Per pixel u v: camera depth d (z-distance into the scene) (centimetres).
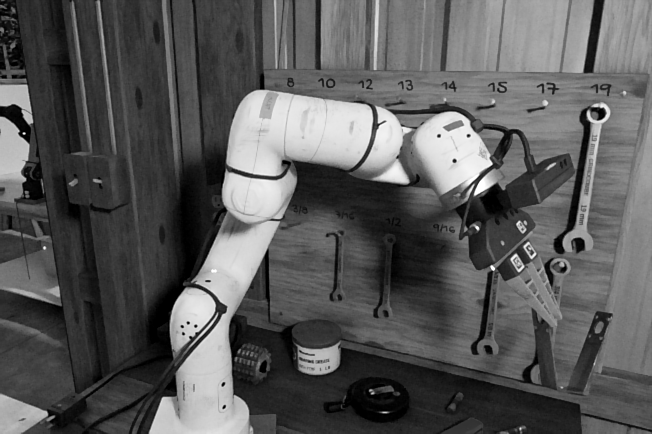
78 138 146.7
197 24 105.6
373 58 96.4
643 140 79.0
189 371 69.0
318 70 95.8
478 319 95.9
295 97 59.7
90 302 160.5
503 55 87.3
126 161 104.9
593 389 92.2
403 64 94.5
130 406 90.6
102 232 113.3
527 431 86.0
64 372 248.8
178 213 127.9
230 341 111.3
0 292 335.0
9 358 260.1
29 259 328.3
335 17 93.5
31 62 138.9
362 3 90.8
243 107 59.1
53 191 149.0
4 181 297.4
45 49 135.5
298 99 59.4
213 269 76.4
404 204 95.9
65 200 148.0
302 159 60.8
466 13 87.9
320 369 100.5
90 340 162.4
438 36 92.5
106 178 101.5
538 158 84.2
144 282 112.8
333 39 94.7
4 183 292.9
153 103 108.4
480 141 58.2
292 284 111.2
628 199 82.0
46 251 300.5
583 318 88.1
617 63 77.7
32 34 136.0
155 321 117.8
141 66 104.0
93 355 164.3
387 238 94.8
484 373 100.1
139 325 116.5
